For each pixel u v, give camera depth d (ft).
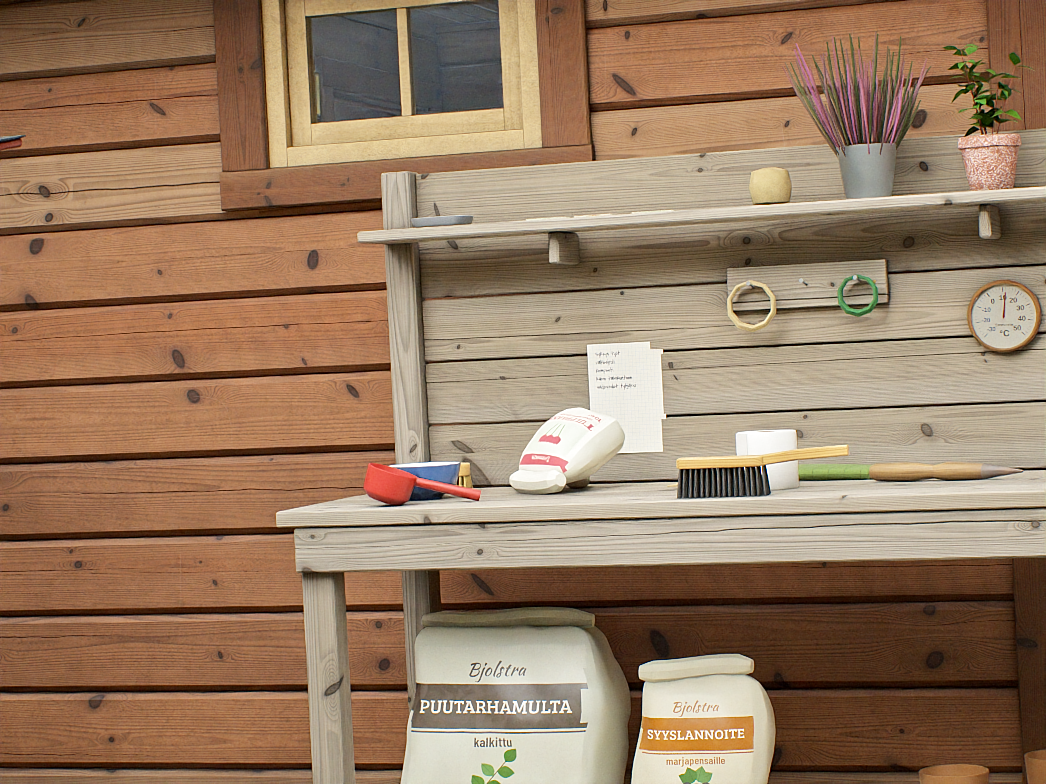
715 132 16.222
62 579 17.795
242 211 17.267
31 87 17.725
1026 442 15.079
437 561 14.353
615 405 15.848
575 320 15.917
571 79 16.445
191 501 17.464
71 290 17.688
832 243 15.392
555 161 16.492
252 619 17.360
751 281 15.397
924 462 15.272
